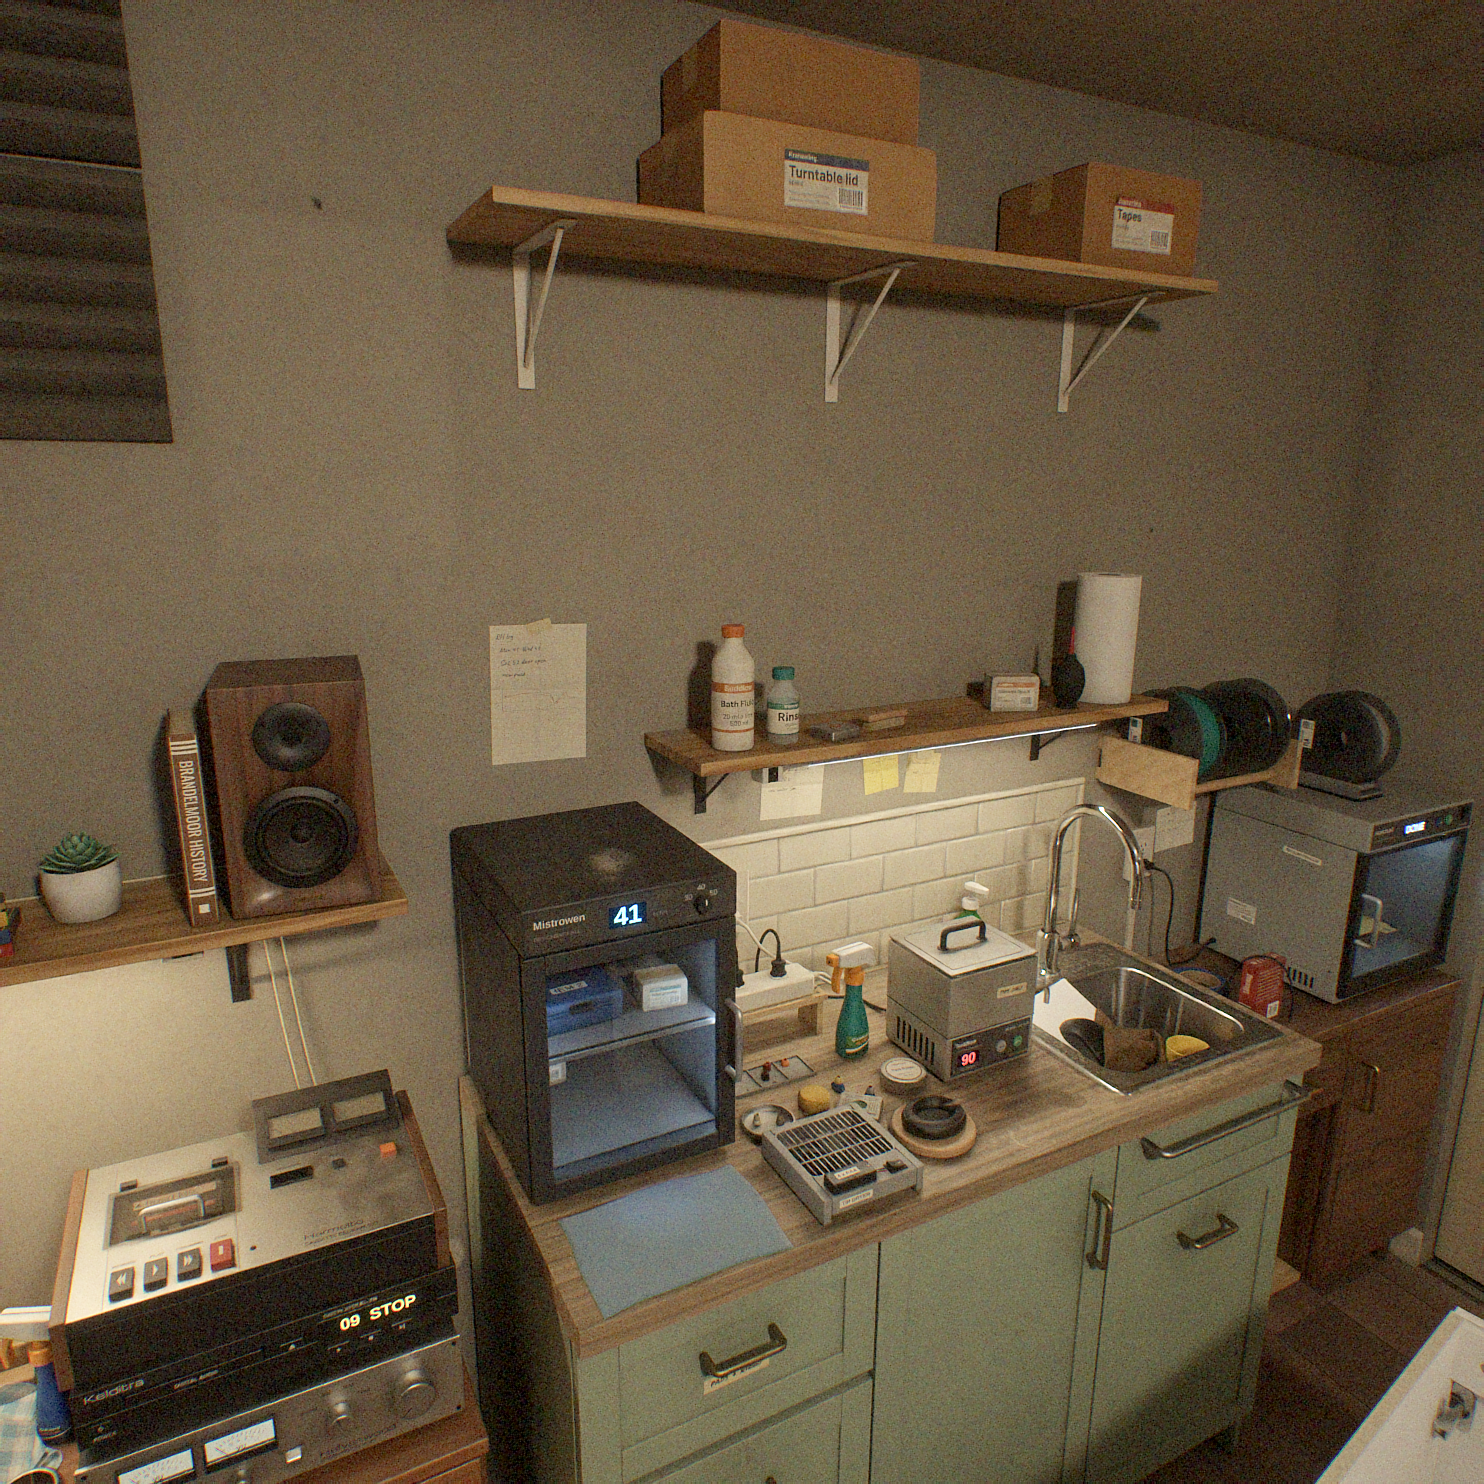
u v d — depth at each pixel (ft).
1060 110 5.856
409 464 4.643
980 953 5.374
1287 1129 5.828
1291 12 4.868
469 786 5.090
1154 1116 5.103
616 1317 3.822
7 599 4.058
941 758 6.471
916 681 6.248
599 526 5.116
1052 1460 5.471
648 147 4.835
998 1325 5.011
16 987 4.359
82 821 4.342
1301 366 7.243
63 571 4.124
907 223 4.707
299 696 3.958
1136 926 7.709
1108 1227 5.035
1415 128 6.459
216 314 4.180
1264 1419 6.697
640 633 5.341
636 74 4.740
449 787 5.045
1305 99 5.976
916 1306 4.701
